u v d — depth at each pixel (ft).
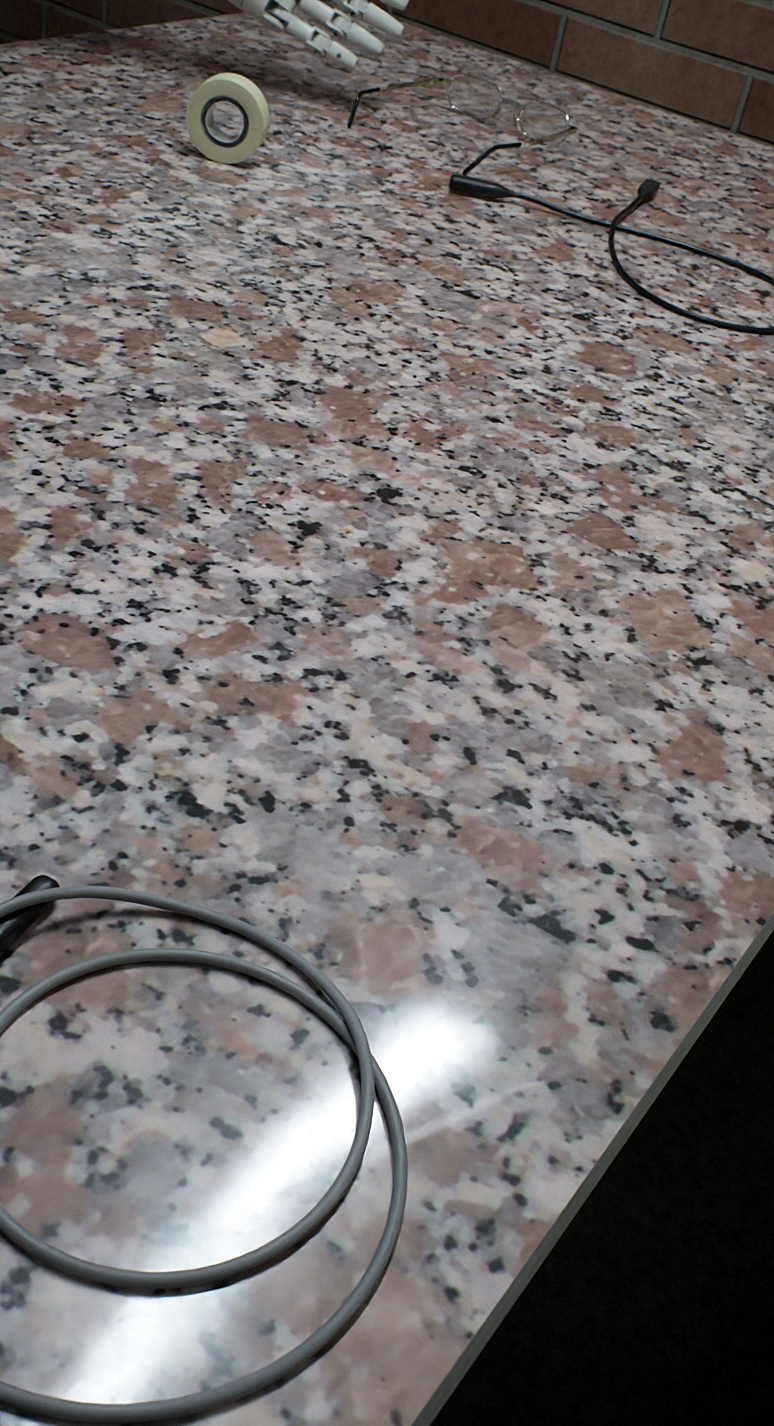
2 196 2.942
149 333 2.541
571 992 1.455
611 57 5.736
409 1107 1.310
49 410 2.255
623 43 5.686
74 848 1.502
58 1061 1.289
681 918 1.568
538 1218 1.241
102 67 3.789
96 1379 1.072
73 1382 1.067
